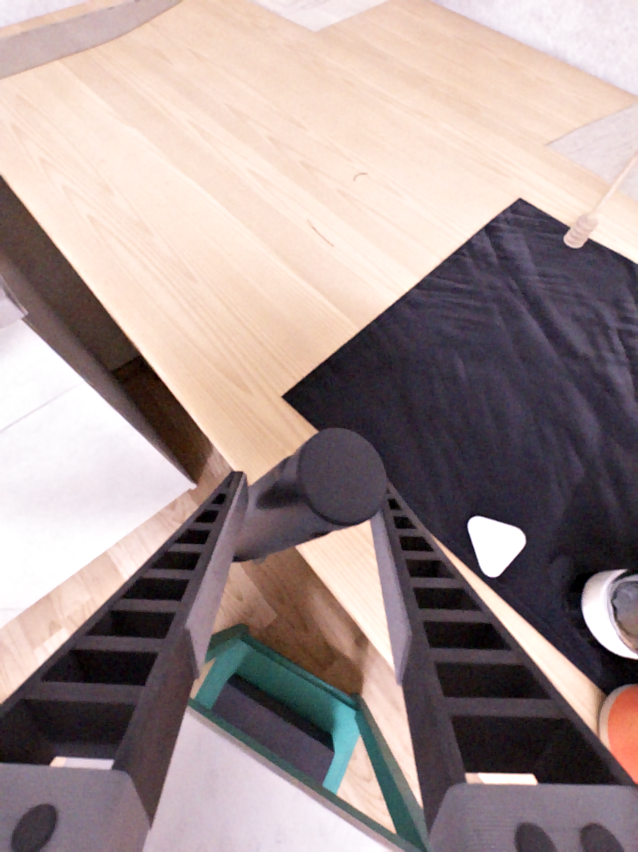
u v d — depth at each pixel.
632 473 0.292
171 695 0.062
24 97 0.508
